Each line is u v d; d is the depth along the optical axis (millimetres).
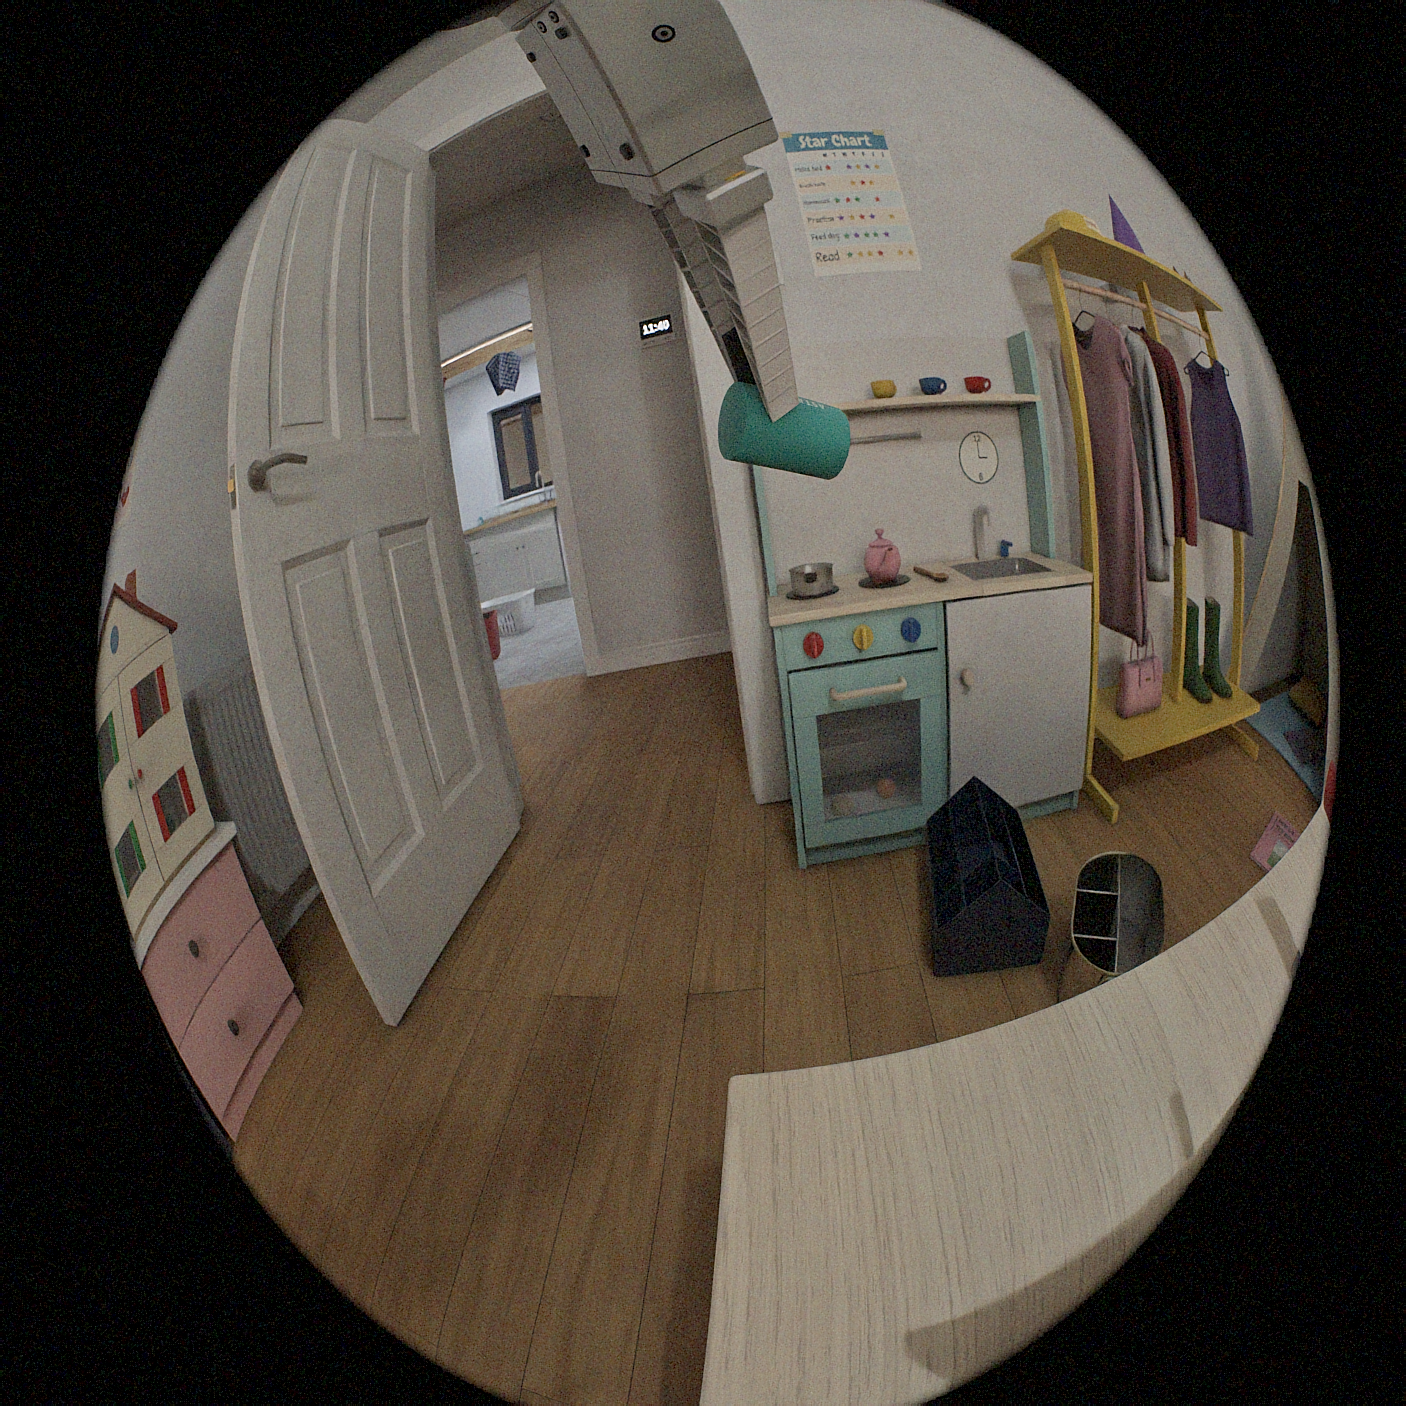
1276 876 178
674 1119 771
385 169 891
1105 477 1059
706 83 108
